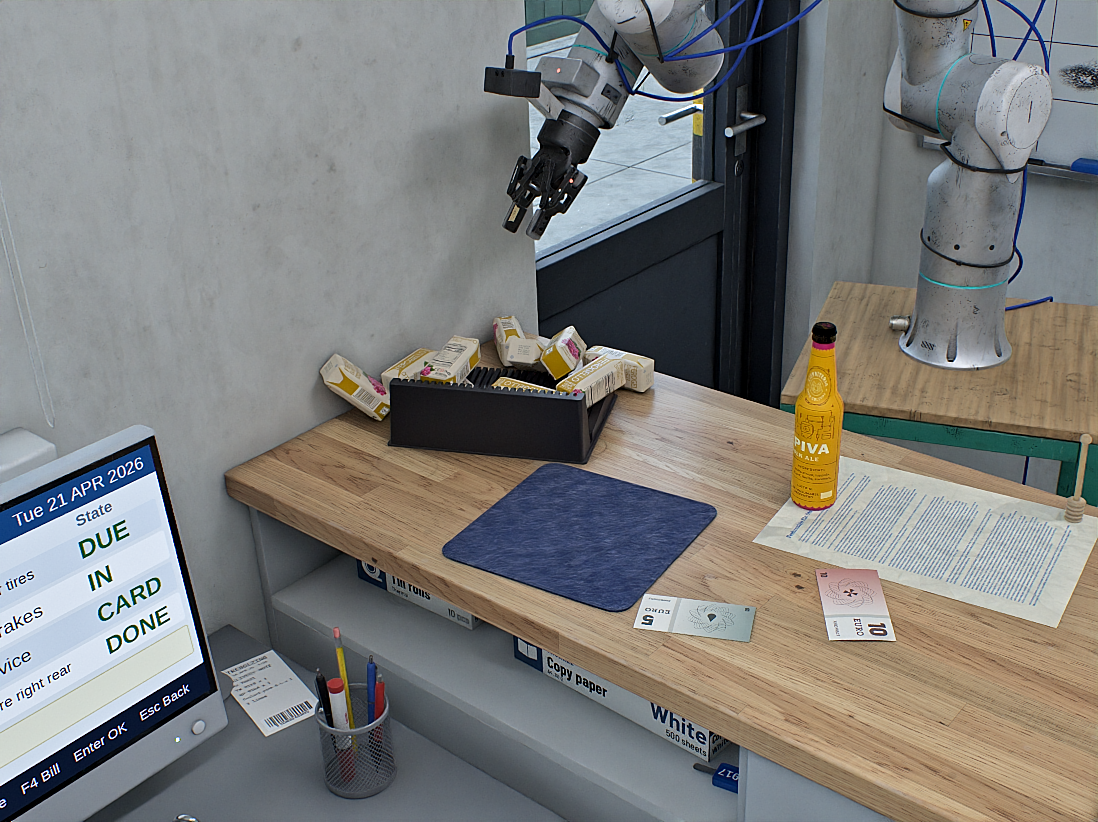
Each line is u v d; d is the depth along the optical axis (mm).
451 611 1713
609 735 1513
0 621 1204
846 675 1279
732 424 1752
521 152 1972
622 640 1342
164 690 1362
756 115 2634
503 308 2039
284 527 1773
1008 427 1731
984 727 1206
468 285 1960
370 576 1797
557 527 1534
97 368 1501
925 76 1768
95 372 1501
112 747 1325
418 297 1883
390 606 1755
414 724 1671
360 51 1676
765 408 1790
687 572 1446
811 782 1219
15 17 1317
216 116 1534
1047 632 1329
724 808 1404
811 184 2734
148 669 1341
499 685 1600
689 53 1660
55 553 1234
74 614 1262
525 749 1531
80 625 1270
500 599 1413
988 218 1784
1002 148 1725
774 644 1327
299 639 1781
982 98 1709
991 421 1735
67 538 1241
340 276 1755
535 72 1671
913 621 1353
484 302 2000
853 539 1493
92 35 1386
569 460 1673
